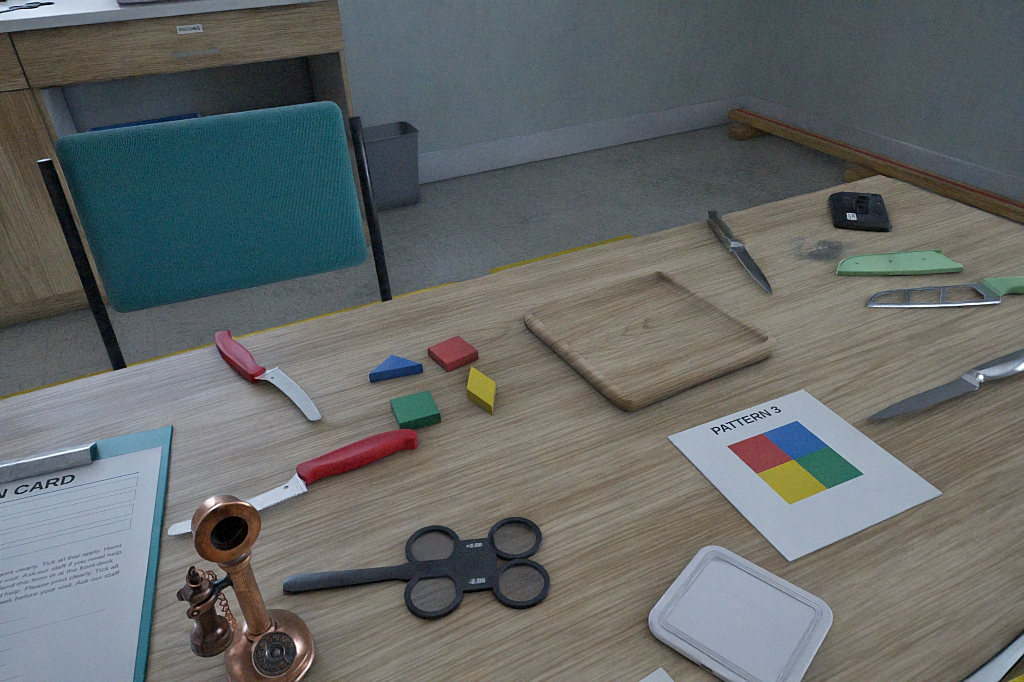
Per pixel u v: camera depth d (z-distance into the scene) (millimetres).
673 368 740
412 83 3089
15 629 509
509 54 3219
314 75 2800
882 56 3158
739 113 3743
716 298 873
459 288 916
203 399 736
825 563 538
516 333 822
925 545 549
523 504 599
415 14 2958
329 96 2660
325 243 1319
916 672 464
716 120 3901
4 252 2183
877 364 748
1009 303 841
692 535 565
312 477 624
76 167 1132
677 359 754
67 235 1194
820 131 3547
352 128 1301
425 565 544
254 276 1293
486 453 653
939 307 839
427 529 574
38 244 2214
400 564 551
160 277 1236
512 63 3246
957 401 693
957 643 480
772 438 655
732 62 3782
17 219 2157
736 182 3204
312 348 810
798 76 3596
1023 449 634
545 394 724
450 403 717
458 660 482
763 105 3835
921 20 2959
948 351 764
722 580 520
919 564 535
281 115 1217
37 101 2056
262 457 659
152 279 1232
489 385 720
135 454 662
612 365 749
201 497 618
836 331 803
